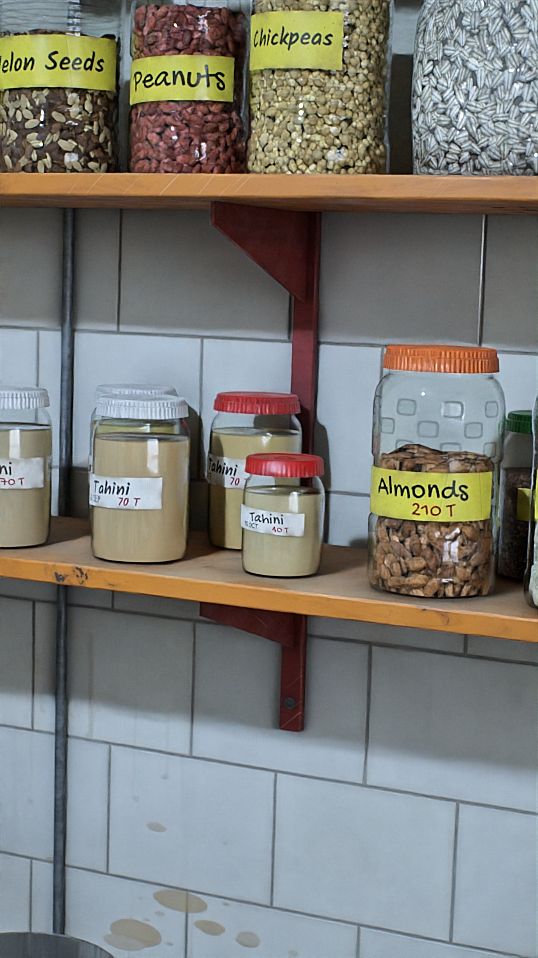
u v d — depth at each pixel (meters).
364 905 1.678
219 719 1.725
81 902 1.820
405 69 1.570
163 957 1.784
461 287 1.569
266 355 1.660
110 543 1.483
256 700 1.705
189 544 1.604
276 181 1.353
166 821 1.764
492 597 1.384
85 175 1.427
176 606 1.733
